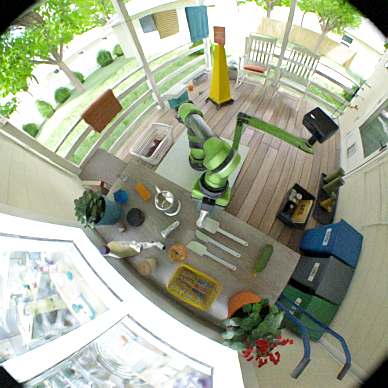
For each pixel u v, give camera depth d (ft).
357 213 2.716
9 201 0.856
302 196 4.272
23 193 1.219
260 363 0.560
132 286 1.568
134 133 6.865
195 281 1.825
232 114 6.225
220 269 1.833
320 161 4.756
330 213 4.042
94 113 4.009
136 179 2.507
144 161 6.093
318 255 3.149
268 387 0.470
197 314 1.660
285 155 5.123
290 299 2.731
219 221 2.047
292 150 5.141
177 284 1.827
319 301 1.909
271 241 1.826
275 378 0.592
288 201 4.374
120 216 2.314
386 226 1.378
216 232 2.006
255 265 1.709
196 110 1.028
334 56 9.984
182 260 1.871
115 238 2.220
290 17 1.992
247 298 1.322
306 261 3.126
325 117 0.716
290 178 4.804
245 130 5.796
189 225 2.099
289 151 5.149
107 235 2.262
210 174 0.846
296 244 4.048
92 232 2.167
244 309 1.077
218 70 4.507
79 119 3.662
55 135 11.387
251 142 5.550
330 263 2.140
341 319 1.421
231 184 2.782
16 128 1.736
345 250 2.110
